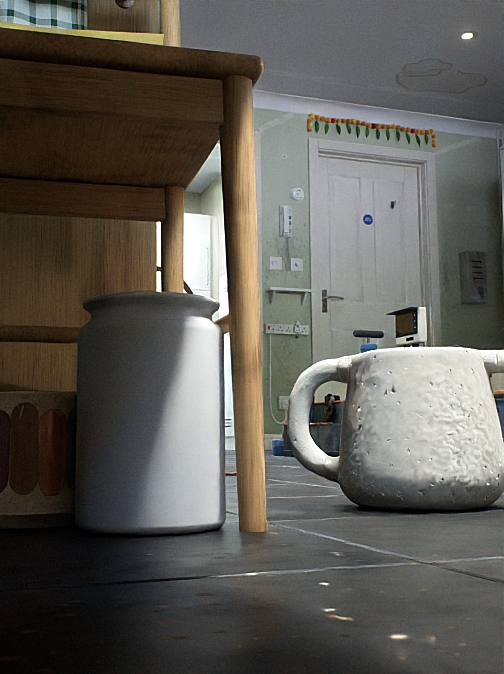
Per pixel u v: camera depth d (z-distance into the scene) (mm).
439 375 957
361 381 1000
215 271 7350
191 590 477
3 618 407
